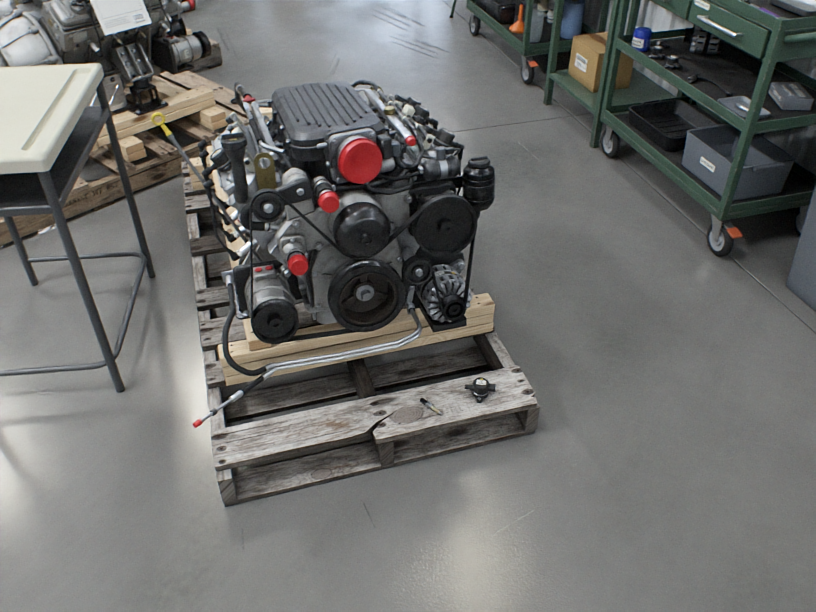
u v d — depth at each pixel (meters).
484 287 2.731
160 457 2.101
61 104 2.068
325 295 1.951
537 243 2.961
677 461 2.088
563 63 4.520
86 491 2.009
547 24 4.485
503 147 3.629
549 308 2.633
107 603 1.753
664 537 1.893
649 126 3.221
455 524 1.925
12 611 1.738
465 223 1.854
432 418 2.036
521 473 2.055
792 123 2.578
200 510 1.960
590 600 1.758
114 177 3.160
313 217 1.792
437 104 4.038
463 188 1.895
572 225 3.066
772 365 2.398
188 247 2.942
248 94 1.898
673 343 2.484
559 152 3.586
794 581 1.796
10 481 2.036
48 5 2.898
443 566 1.829
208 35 4.933
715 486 2.019
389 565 1.831
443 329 2.041
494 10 4.491
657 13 3.810
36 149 1.850
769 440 2.148
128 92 3.833
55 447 2.131
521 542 1.882
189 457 2.101
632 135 3.237
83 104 2.097
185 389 2.315
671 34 3.303
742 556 1.850
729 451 2.116
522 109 3.985
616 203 3.206
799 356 2.432
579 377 2.356
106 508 1.965
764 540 1.886
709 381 2.340
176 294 2.700
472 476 2.047
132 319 2.587
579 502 1.978
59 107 2.052
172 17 3.442
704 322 2.570
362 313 1.935
